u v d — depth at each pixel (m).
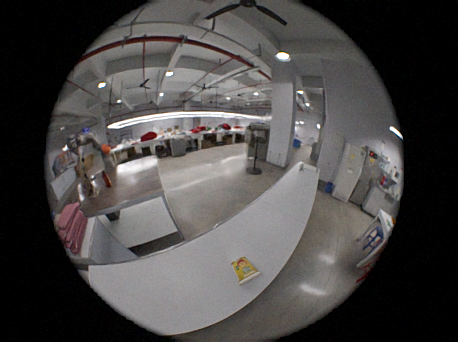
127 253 0.460
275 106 2.778
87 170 2.537
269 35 1.077
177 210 1.627
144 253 0.763
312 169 1.146
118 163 3.610
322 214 1.290
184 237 1.163
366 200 0.701
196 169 3.180
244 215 0.567
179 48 1.539
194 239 0.412
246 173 2.976
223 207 1.769
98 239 0.201
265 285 0.191
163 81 3.730
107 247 0.249
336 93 1.153
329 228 0.952
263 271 0.255
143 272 0.181
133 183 0.809
